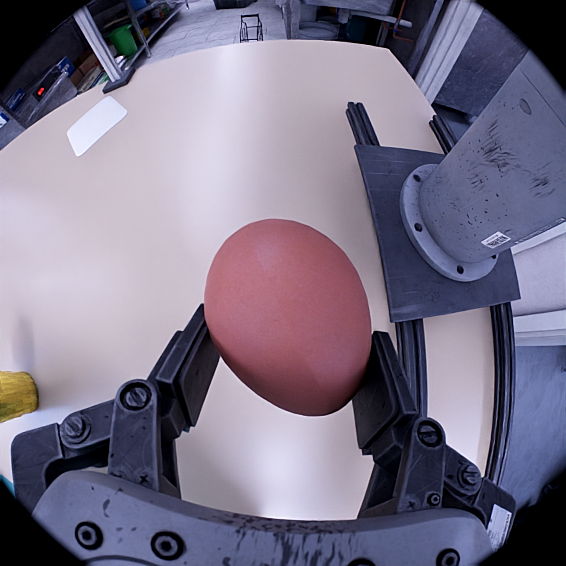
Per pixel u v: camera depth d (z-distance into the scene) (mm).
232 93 264
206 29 1542
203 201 228
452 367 192
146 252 218
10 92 555
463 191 125
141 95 276
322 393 66
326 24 843
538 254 465
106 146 253
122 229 224
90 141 257
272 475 176
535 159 64
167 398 58
